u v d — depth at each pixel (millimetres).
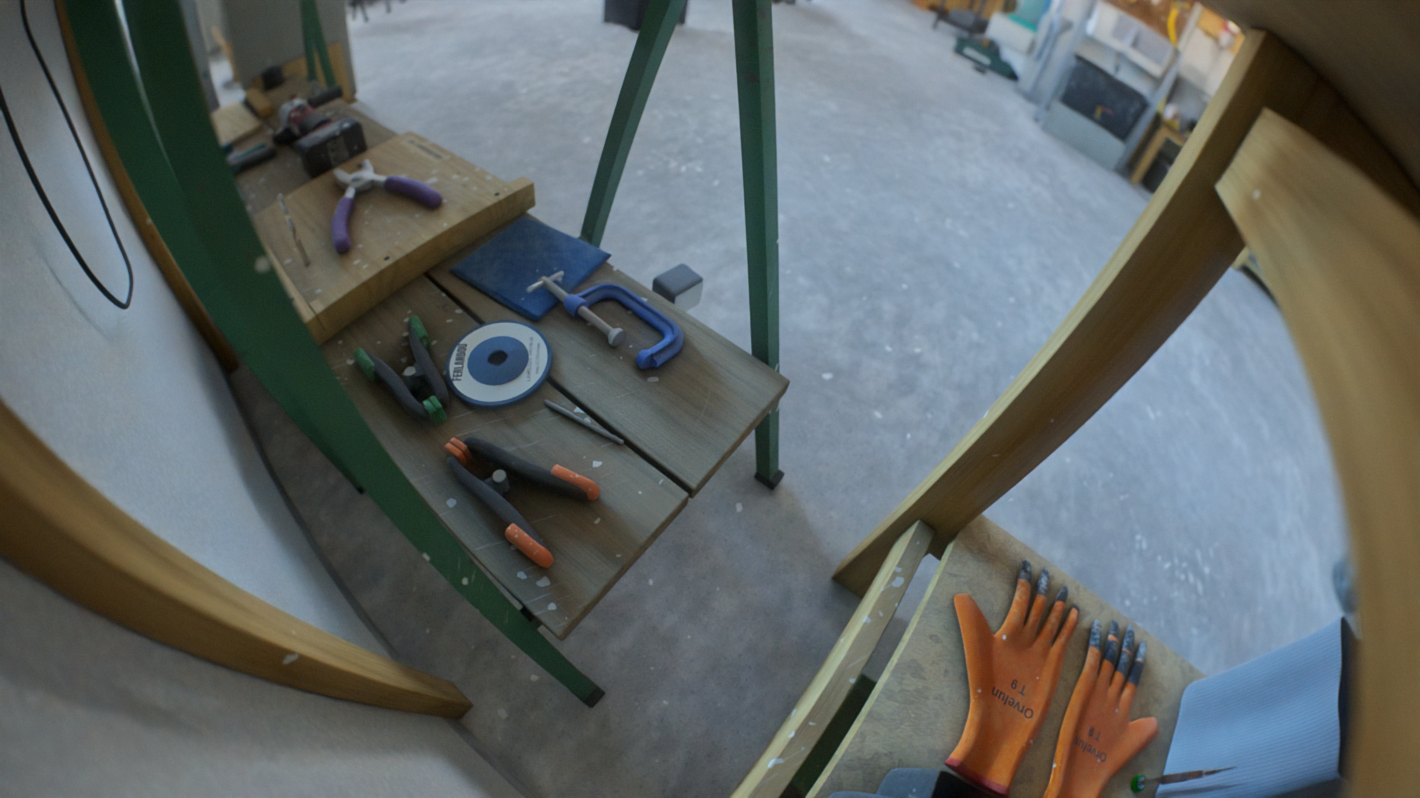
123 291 298
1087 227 1695
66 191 185
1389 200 55
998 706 388
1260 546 881
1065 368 329
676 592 685
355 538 630
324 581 495
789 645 662
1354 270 71
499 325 586
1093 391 323
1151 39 1762
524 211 732
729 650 646
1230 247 204
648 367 592
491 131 1362
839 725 596
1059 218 1667
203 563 220
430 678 467
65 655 56
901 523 553
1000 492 437
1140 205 2122
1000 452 411
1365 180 67
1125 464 967
